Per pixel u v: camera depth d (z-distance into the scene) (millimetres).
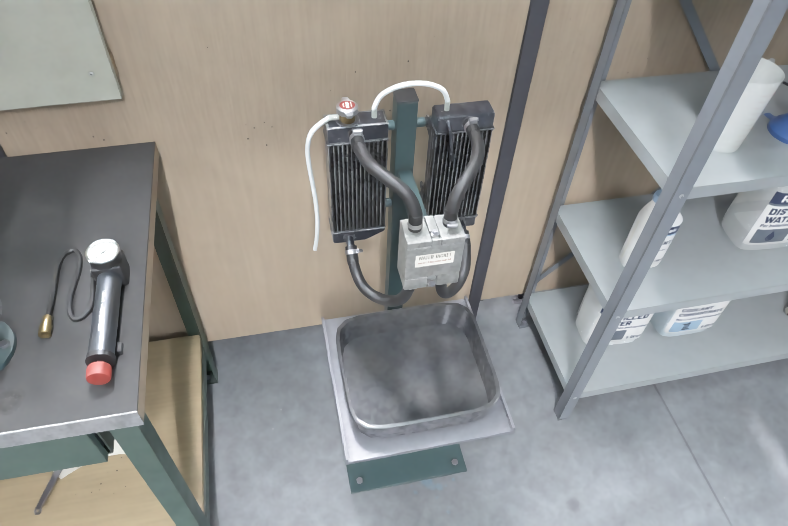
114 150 1263
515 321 2120
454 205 1011
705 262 1587
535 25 1292
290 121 1347
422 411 1372
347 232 1250
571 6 1280
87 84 1143
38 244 1083
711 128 1055
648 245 1279
